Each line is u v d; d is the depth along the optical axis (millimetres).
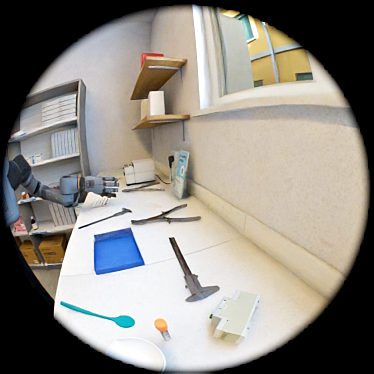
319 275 218
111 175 1298
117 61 1178
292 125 274
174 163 899
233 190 521
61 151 1085
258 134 376
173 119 725
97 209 680
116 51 1124
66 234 1454
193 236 490
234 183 510
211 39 487
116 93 1305
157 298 277
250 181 439
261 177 397
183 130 803
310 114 224
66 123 1070
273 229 369
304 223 282
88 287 278
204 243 455
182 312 244
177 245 446
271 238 364
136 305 255
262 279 301
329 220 220
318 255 241
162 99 830
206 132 614
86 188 613
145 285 310
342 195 190
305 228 280
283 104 258
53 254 1204
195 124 684
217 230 514
